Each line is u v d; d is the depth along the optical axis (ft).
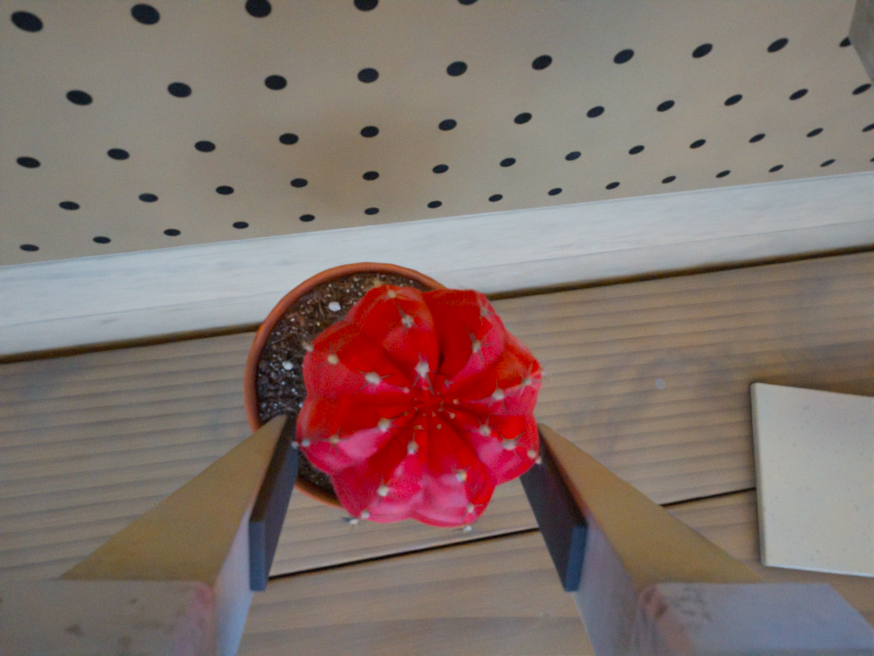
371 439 0.275
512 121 0.666
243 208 0.739
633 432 1.357
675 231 1.289
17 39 0.462
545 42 0.561
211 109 0.569
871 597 1.292
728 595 0.206
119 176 0.640
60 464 1.227
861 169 0.931
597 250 1.302
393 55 0.544
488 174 0.762
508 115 0.655
